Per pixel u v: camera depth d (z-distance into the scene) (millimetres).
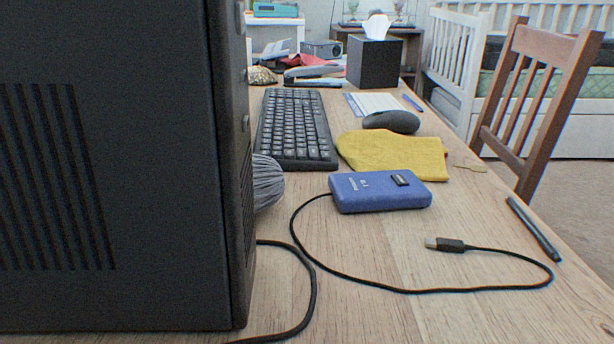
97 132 255
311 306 358
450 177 608
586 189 2177
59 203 277
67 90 243
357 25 2761
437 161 630
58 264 298
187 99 247
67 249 293
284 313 358
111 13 225
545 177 2302
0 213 279
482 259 431
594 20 3081
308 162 614
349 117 862
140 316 323
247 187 325
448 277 404
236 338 333
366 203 502
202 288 312
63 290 310
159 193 275
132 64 237
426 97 3315
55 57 235
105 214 281
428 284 394
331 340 332
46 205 277
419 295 381
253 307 364
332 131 782
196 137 258
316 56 1400
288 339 332
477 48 2176
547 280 396
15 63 236
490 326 348
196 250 296
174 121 253
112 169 266
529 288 389
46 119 250
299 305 367
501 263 425
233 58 254
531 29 1107
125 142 258
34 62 236
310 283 393
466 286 393
